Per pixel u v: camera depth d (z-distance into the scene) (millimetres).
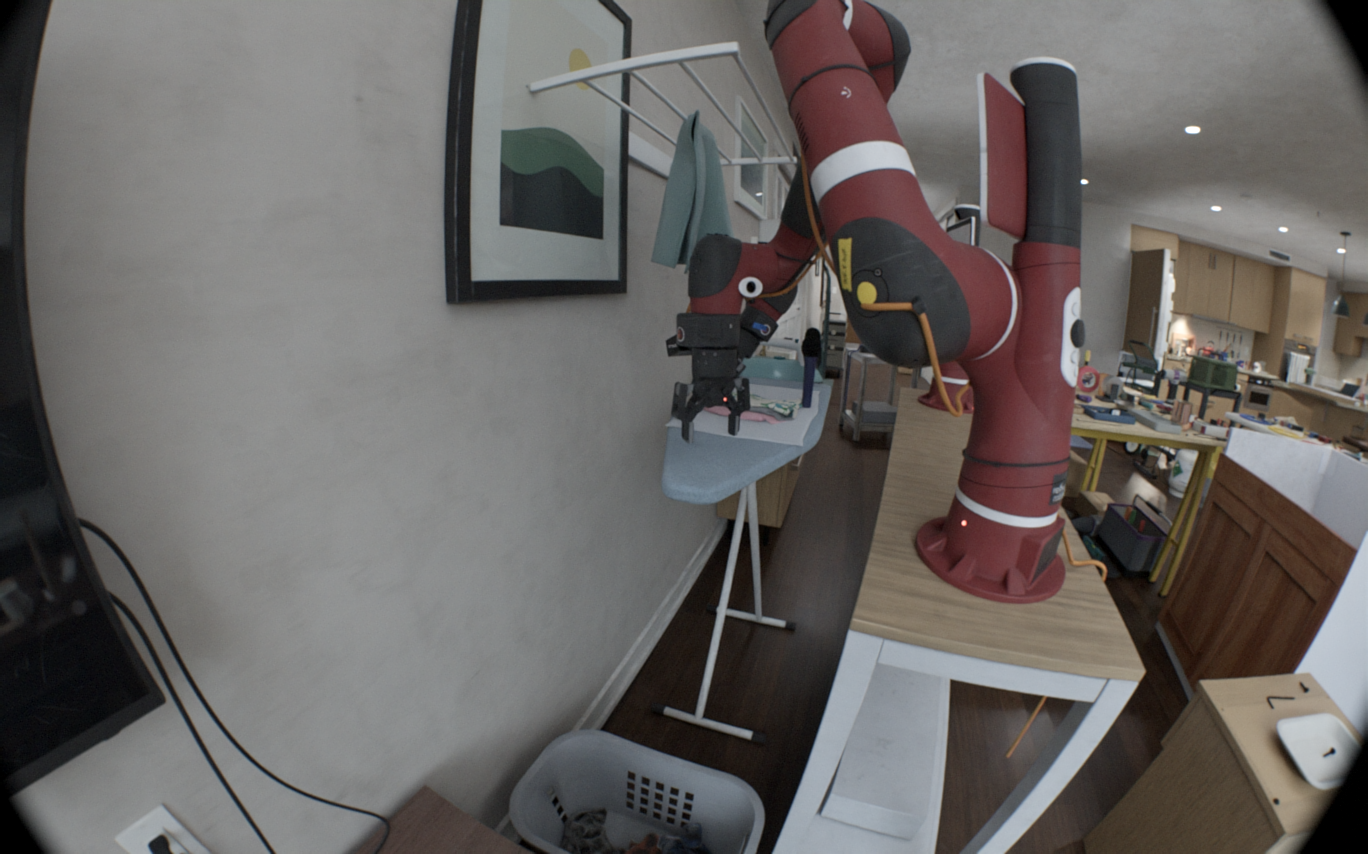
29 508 119
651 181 1112
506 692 767
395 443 528
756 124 2024
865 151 369
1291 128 883
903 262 359
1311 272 2337
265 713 338
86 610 149
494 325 678
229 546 326
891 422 3525
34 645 106
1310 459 729
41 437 130
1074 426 1301
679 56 531
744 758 1021
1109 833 500
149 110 195
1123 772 695
